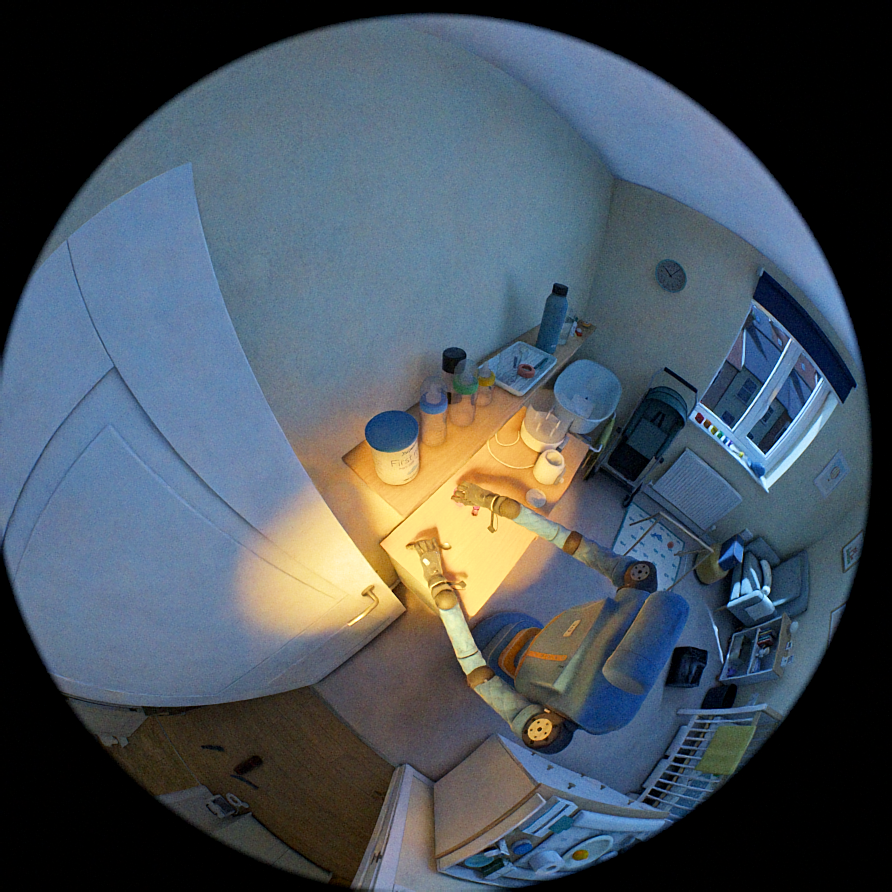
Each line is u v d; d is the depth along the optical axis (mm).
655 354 1439
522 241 652
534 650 720
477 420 707
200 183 116
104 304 64
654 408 1543
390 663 1379
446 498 1174
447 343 699
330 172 225
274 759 781
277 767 738
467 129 271
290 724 1011
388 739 1032
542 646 695
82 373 70
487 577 958
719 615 1218
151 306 100
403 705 1198
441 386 720
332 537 464
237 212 184
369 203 306
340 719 1096
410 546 1017
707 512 1545
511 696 515
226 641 365
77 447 84
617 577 637
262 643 480
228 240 203
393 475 554
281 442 275
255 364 348
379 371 574
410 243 417
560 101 215
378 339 517
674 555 1674
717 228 528
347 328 445
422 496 568
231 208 174
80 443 86
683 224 705
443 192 373
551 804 284
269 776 657
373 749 972
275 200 208
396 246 402
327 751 920
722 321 887
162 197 52
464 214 447
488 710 1165
